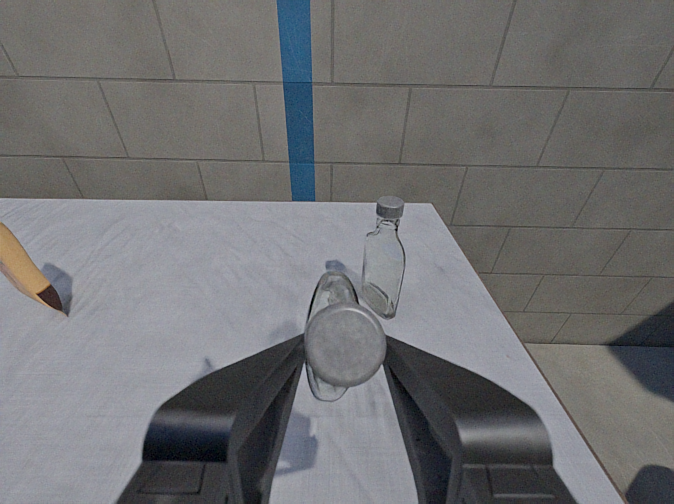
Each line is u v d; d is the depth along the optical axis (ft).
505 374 1.150
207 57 2.309
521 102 2.452
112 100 2.503
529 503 0.179
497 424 0.206
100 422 0.982
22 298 1.453
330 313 0.373
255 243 1.894
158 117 2.575
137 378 1.113
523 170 2.790
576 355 4.142
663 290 3.645
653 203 2.965
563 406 1.050
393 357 0.372
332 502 0.817
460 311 1.426
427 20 2.150
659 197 2.926
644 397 3.652
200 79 2.398
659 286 3.608
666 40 2.194
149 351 1.212
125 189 2.984
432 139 2.640
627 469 3.016
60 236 1.927
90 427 0.968
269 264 1.712
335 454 0.914
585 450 0.935
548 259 3.400
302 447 0.929
